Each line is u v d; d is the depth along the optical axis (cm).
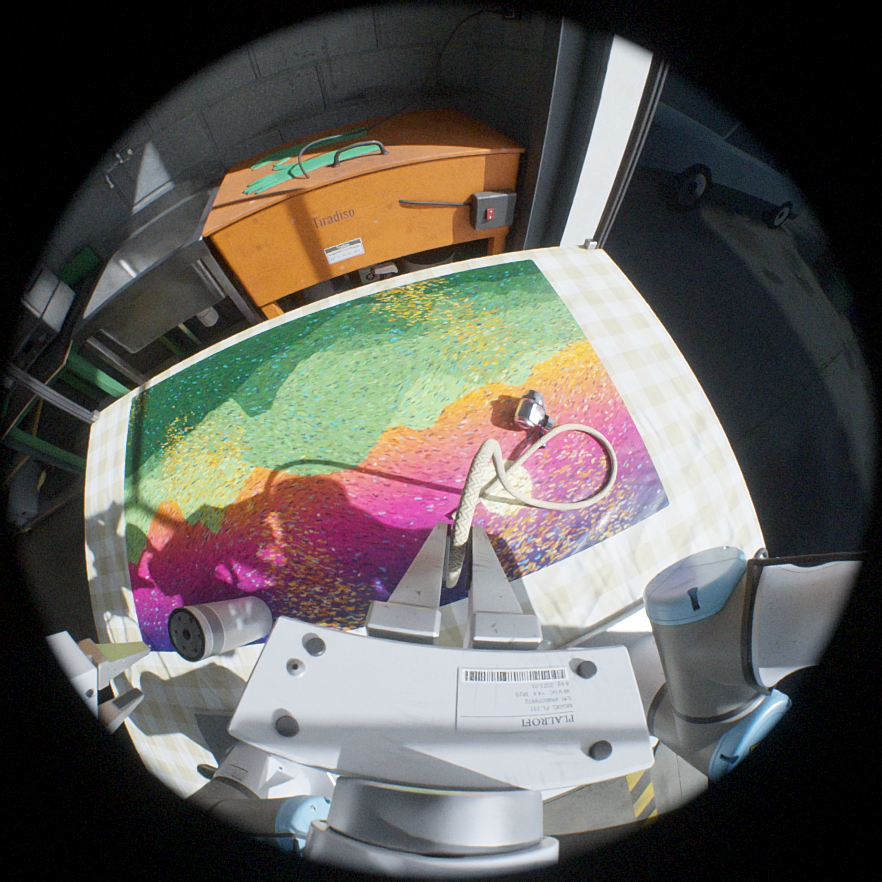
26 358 44.2
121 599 31.8
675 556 33.0
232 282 71.2
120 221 59.0
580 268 50.1
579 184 60.6
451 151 54.2
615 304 47.0
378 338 45.2
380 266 100.2
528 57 41.8
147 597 32.3
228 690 28.4
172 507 37.3
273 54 37.3
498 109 68.2
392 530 36.0
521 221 75.9
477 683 7.0
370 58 49.9
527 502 33.5
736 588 12.9
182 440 41.0
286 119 61.6
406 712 6.1
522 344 44.1
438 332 45.2
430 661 7.6
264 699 5.7
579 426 38.4
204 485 38.4
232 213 50.4
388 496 37.4
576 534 34.9
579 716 5.8
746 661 9.5
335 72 51.5
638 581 32.4
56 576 101.4
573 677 7.0
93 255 59.7
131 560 34.2
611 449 37.5
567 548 34.4
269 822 9.6
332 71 50.8
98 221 52.0
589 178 58.9
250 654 30.6
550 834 61.2
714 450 37.6
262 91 48.3
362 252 74.5
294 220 58.1
